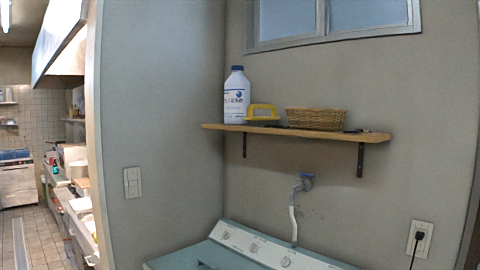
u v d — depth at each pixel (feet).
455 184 2.170
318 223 3.296
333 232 3.153
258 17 3.851
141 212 3.470
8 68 11.842
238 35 3.982
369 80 2.703
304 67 3.251
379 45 2.577
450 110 2.160
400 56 2.440
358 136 2.304
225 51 4.210
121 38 3.031
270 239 3.611
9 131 12.289
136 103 3.288
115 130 3.126
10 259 7.139
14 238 8.580
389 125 2.601
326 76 3.057
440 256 2.274
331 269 2.889
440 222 2.279
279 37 3.660
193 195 4.074
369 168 2.792
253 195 4.048
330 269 2.895
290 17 3.496
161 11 3.359
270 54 3.597
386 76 2.569
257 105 3.250
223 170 4.466
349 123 2.916
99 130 2.957
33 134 13.311
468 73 2.003
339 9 3.096
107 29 2.887
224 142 4.402
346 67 2.870
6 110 12.056
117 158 3.177
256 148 3.927
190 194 4.032
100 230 3.177
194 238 4.155
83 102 10.825
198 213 4.172
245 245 3.713
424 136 2.358
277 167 3.687
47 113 13.795
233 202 4.377
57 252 8.150
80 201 6.009
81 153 8.305
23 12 7.875
